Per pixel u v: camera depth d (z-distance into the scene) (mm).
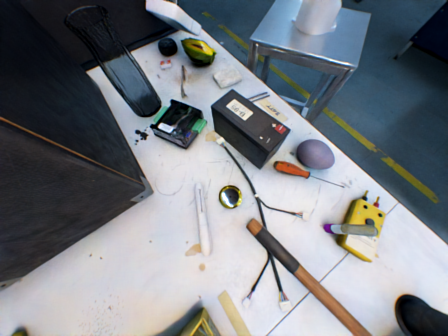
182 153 374
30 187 159
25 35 236
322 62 616
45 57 253
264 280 273
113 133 330
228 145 378
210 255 290
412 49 1653
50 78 225
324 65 621
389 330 243
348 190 327
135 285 276
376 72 1542
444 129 1272
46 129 154
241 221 311
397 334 241
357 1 2020
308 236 297
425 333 216
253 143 286
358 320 248
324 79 1000
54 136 159
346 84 1494
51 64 257
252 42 669
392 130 1284
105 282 279
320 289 237
